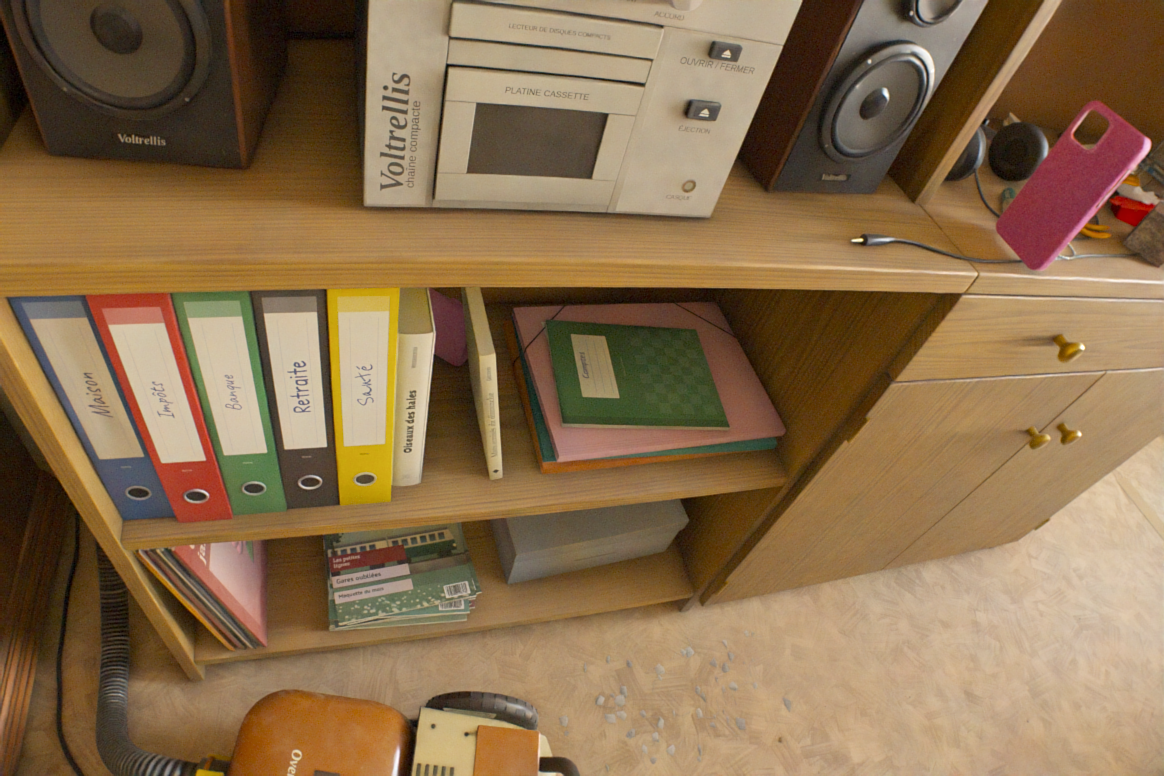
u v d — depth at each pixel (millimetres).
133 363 496
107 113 410
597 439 810
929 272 583
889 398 743
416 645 1068
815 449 836
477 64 399
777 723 1104
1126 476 1727
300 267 424
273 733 758
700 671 1139
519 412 860
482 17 374
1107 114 545
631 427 829
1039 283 638
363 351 556
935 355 697
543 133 476
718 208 564
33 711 877
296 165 482
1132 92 933
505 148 478
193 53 390
